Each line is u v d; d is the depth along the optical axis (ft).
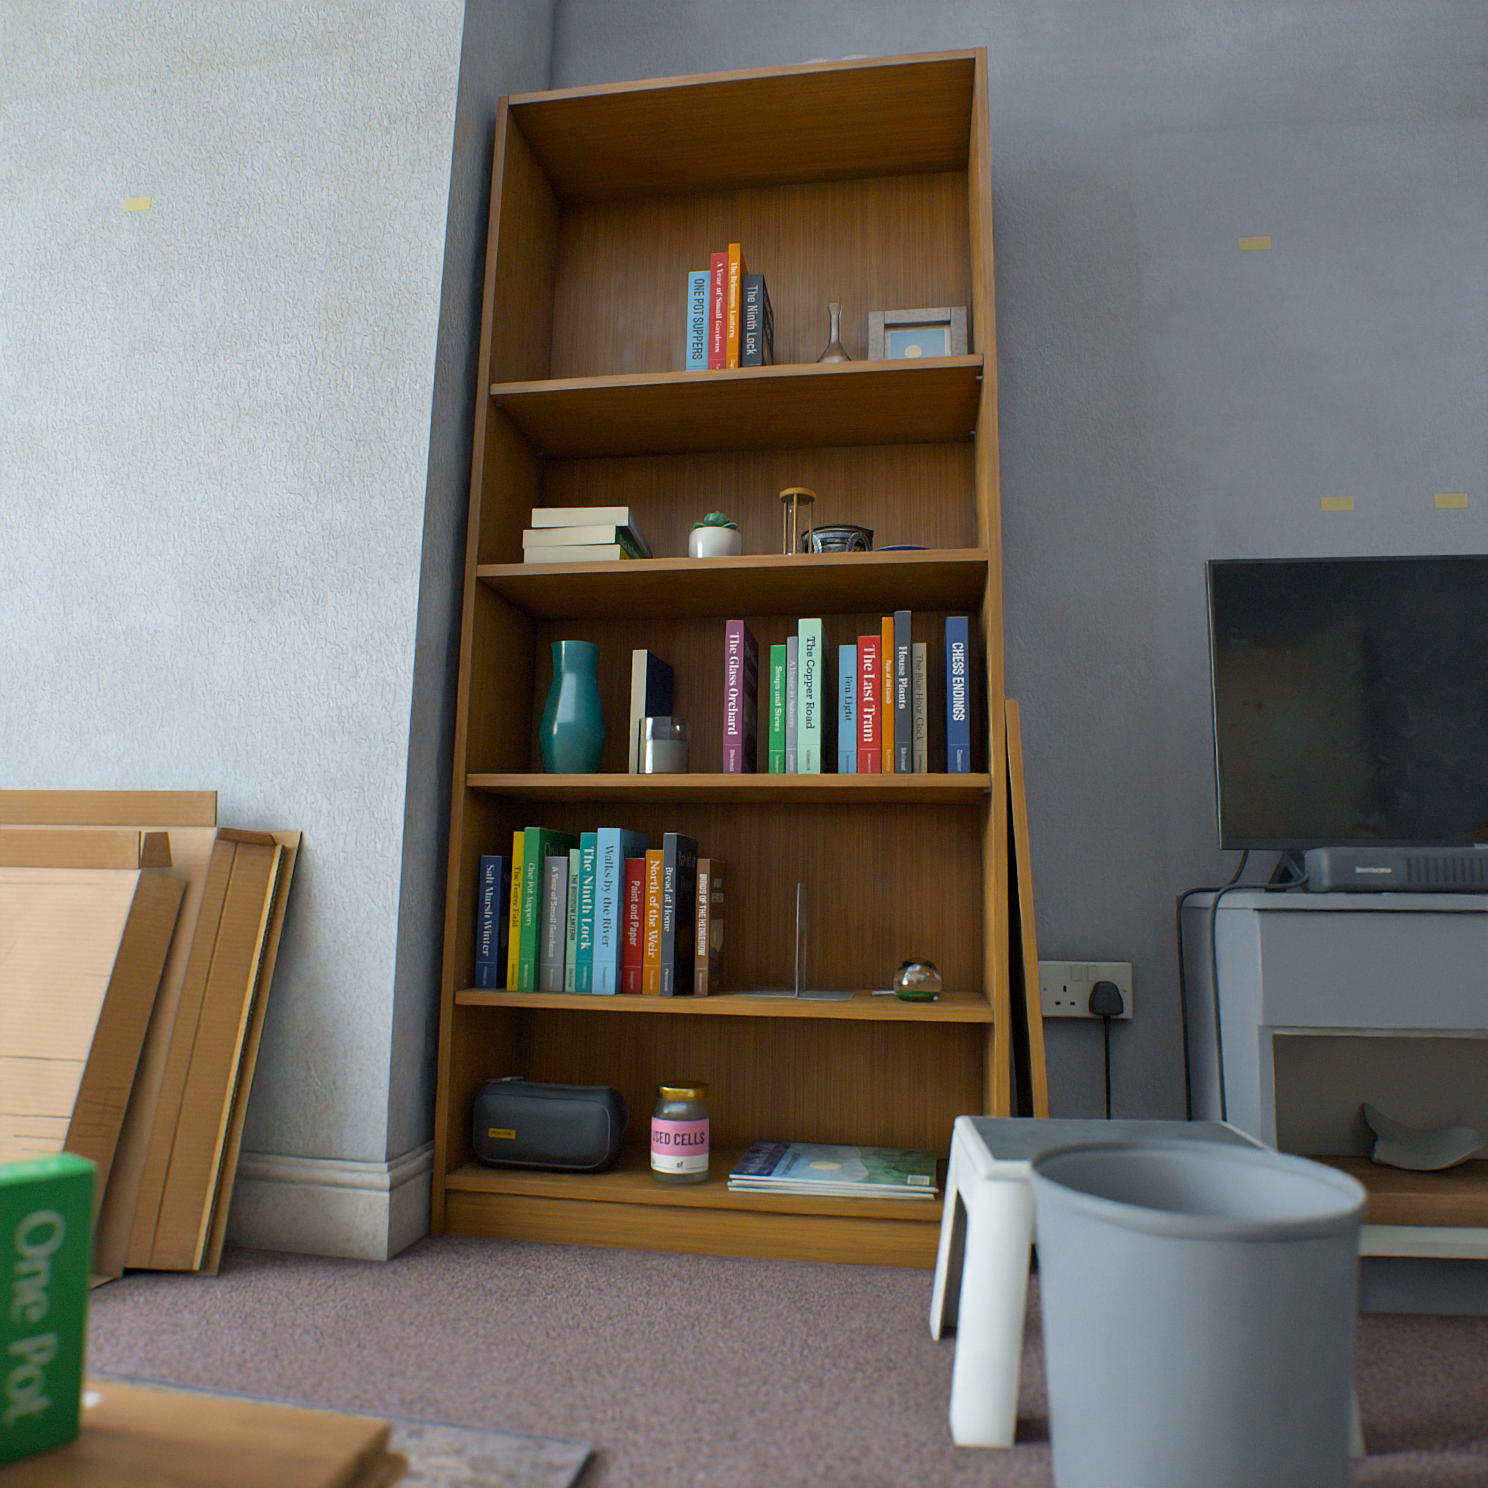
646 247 6.325
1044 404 5.885
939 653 5.695
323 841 4.814
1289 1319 2.177
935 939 5.483
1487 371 5.534
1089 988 5.299
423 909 4.955
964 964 5.443
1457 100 5.770
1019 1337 3.055
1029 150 6.121
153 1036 4.430
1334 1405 2.215
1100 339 5.890
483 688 5.308
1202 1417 2.177
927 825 5.574
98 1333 3.573
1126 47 6.124
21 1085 4.218
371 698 4.880
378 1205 4.471
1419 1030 3.962
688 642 5.922
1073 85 6.139
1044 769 5.599
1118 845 5.485
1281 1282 2.181
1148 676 5.585
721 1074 5.552
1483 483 5.456
